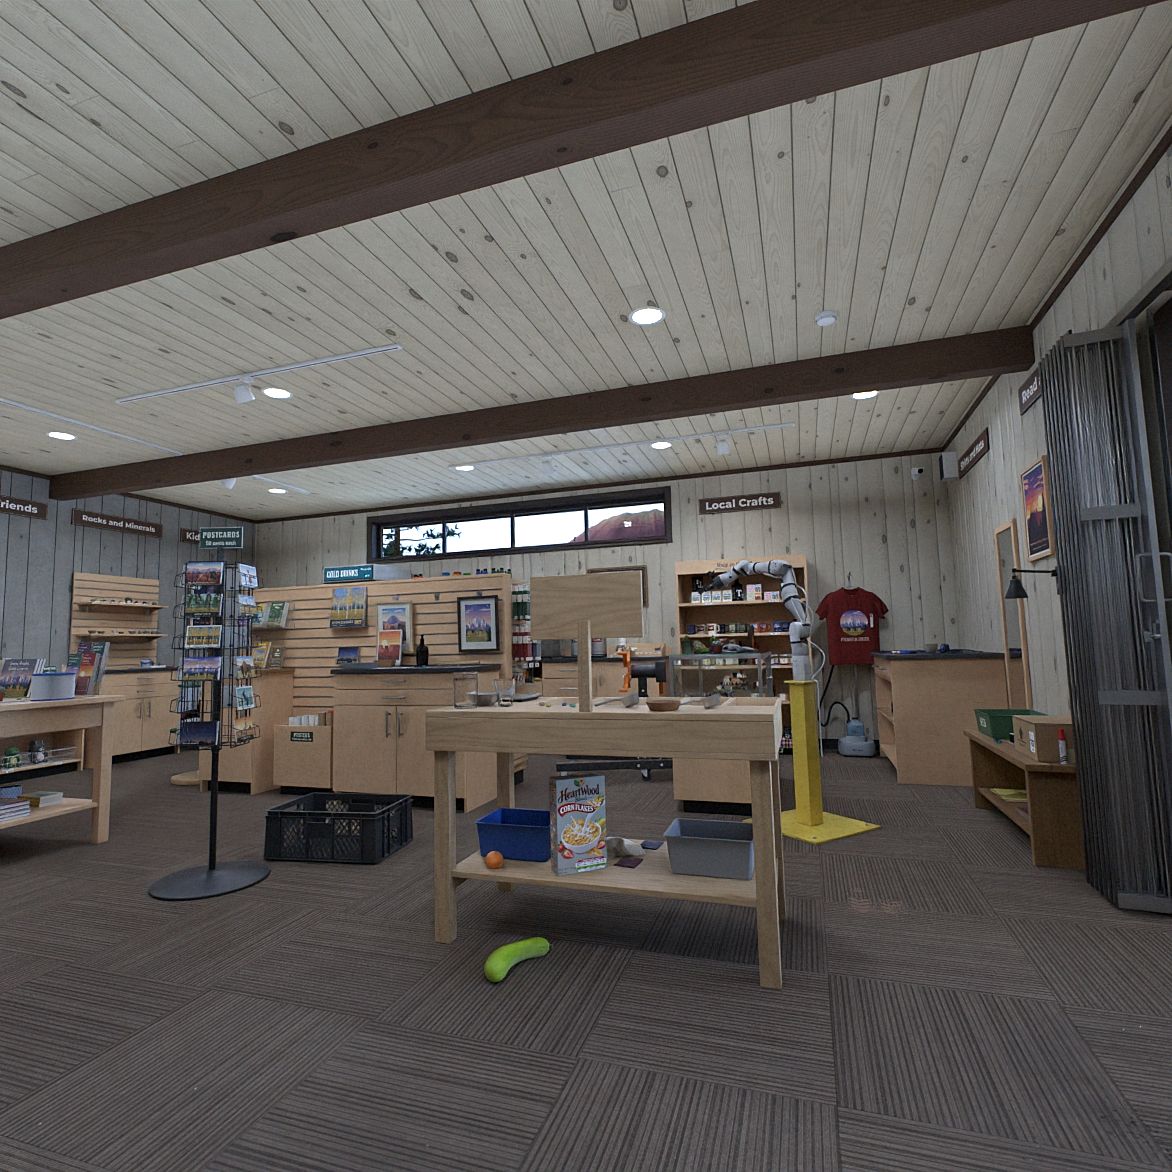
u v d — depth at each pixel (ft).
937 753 14.888
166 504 24.008
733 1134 4.446
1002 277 10.429
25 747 19.267
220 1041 5.661
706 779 12.797
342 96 6.727
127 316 10.969
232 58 6.268
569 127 6.328
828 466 20.686
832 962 6.784
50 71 6.360
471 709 7.664
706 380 13.900
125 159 7.506
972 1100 4.715
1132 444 8.219
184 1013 6.119
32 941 7.764
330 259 9.513
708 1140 4.398
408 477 21.604
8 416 15.327
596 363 13.237
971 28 5.366
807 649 12.023
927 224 9.045
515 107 6.544
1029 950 6.938
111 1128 4.647
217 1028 5.860
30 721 10.887
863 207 8.669
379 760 14.039
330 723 15.390
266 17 5.873
